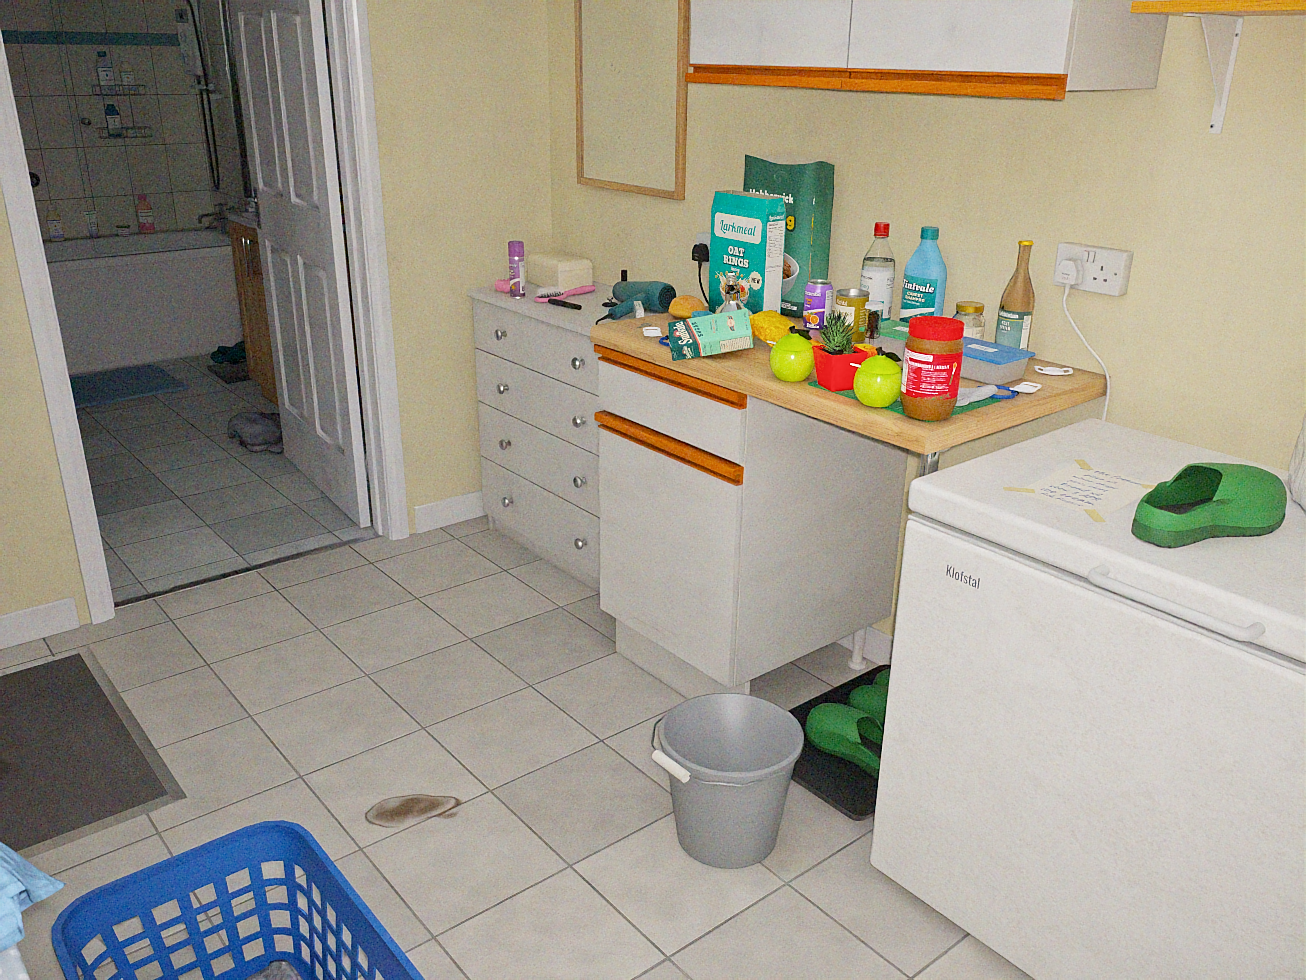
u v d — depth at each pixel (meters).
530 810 2.341
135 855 2.195
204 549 3.528
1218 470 1.619
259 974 1.820
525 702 2.728
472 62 3.295
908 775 2.008
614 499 2.700
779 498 2.425
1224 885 1.565
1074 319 2.263
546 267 3.385
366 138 3.143
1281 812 1.475
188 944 1.830
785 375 2.145
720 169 2.968
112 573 3.360
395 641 2.999
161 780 2.411
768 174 2.629
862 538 2.672
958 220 2.424
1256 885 1.527
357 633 3.037
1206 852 1.575
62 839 2.232
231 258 5.653
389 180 3.240
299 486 4.042
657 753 2.105
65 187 5.682
